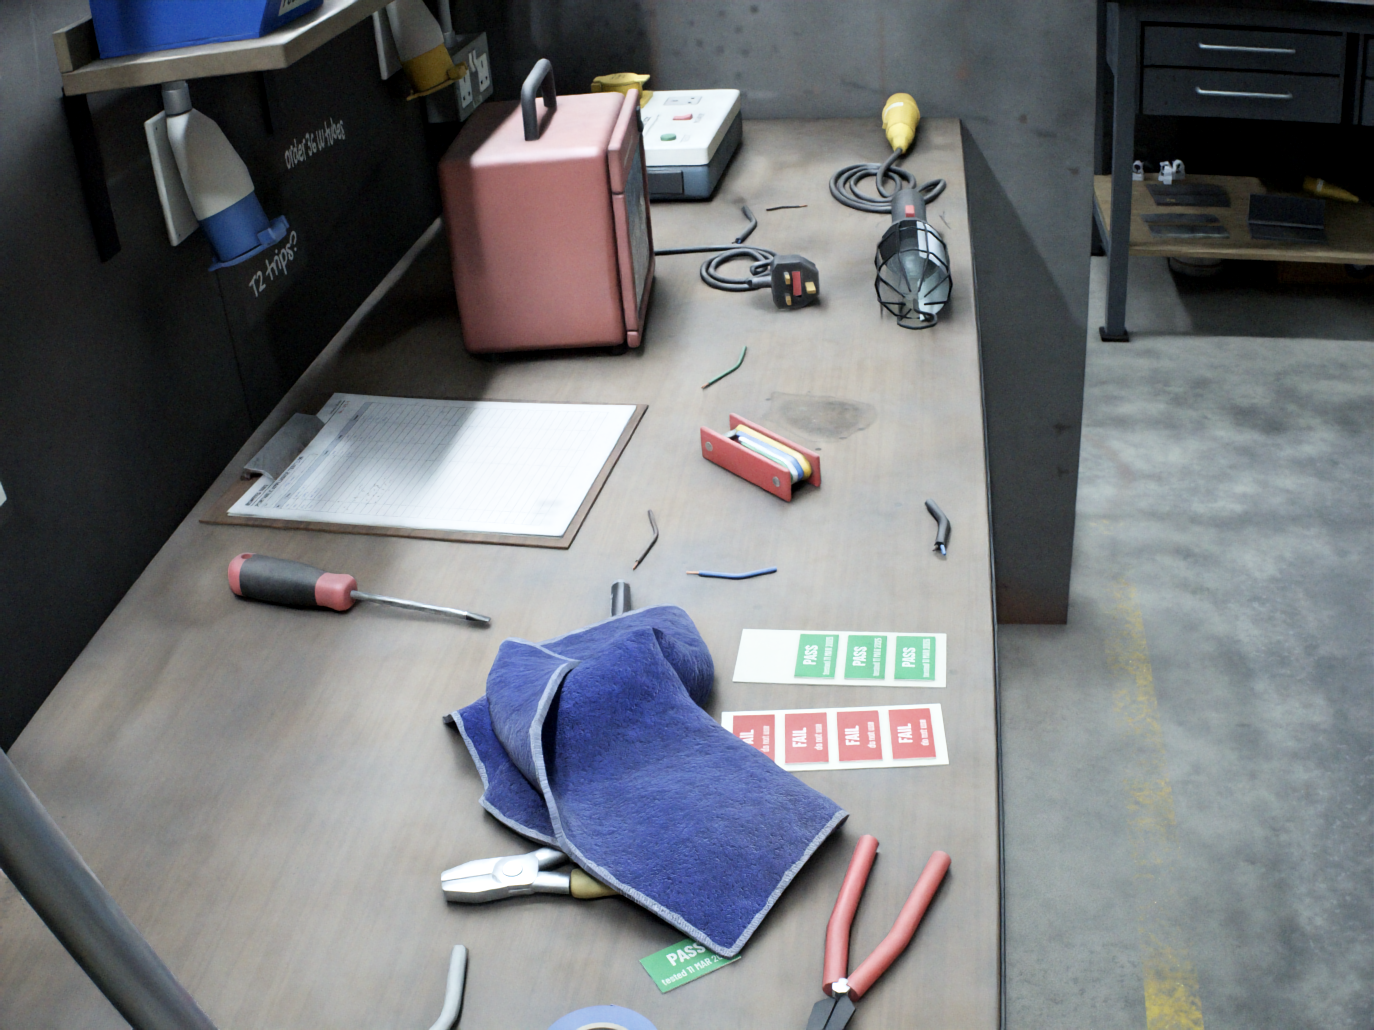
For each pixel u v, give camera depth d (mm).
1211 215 3361
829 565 1005
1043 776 2077
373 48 1506
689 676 858
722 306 1412
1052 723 2178
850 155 1813
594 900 747
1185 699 2194
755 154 1843
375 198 1538
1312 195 3500
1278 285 3574
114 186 1010
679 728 817
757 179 1751
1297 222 3278
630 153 1288
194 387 1155
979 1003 664
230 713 908
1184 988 1701
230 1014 687
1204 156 3693
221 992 700
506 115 1335
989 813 779
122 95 1010
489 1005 688
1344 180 3649
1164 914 1815
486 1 1892
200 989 702
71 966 717
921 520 1046
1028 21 1856
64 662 963
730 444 1111
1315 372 3130
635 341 1308
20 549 910
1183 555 2539
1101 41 3485
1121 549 2574
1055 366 2136
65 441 964
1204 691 2205
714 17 1924
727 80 1973
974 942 699
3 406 886
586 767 802
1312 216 3258
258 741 881
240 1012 688
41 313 926
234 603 1021
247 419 1256
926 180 1708
